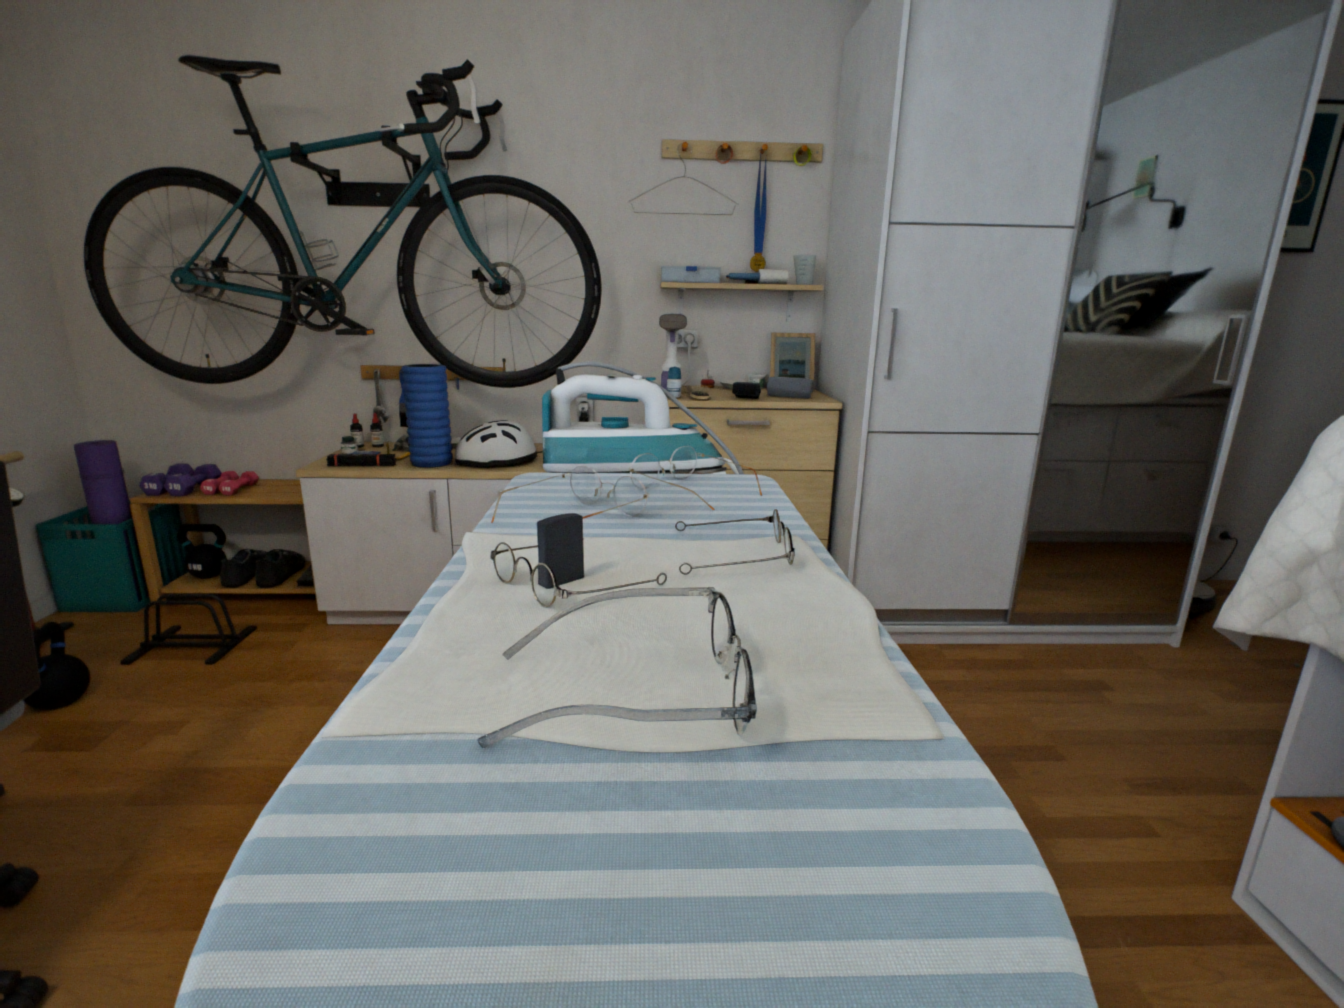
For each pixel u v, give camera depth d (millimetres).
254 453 2692
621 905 263
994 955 246
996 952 247
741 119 2418
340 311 2267
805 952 246
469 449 2264
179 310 2533
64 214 2430
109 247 2465
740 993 231
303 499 2239
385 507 2256
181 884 1347
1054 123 1926
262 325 2558
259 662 2170
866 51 2102
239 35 2295
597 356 2632
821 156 2446
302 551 2813
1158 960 1225
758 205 2454
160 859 1405
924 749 360
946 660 2259
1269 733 1897
